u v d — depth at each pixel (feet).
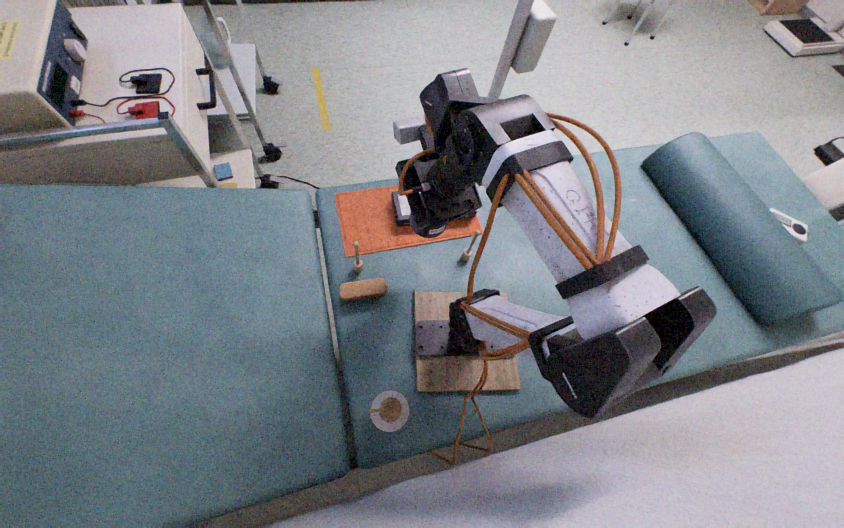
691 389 2.626
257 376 1.892
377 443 1.902
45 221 1.903
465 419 2.000
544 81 6.645
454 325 1.846
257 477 1.690
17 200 1.906
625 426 1.877
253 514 2.268
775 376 2.195
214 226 2.205
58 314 1.730
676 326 0.836
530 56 2.456
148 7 2.691
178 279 1.989
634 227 2.732
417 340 2.101
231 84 4.650
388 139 5.604
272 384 1.898
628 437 1.598
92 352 1.704
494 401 2.059
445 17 7.234
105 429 1.589
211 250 2.128
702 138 2.796
